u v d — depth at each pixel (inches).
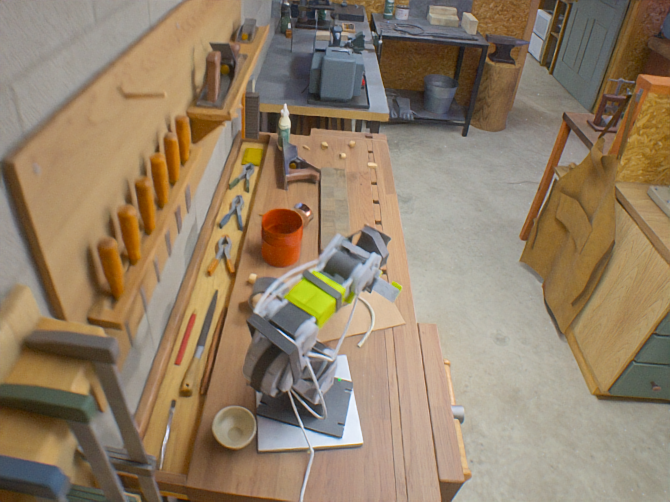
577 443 61.32
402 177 123.36
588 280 70.57
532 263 90.21
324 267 30.43
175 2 38.16
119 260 24.90
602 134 70.70
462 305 85.42
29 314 18.68
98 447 16.93
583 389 68.83
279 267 49.46
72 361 17.81
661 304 55.52
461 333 79.66
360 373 38.35
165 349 39.85
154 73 32.87
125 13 28.47
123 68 27.40
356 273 29.54
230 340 41.09
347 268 29.72
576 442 61.45
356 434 33.07
